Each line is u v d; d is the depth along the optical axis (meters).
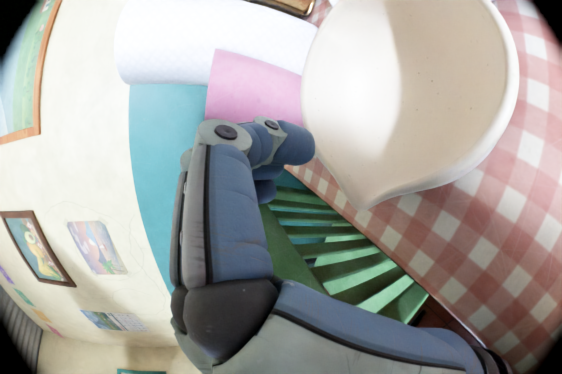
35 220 0.215
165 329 0.788
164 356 0.807
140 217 0.478
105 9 0.138
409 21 0.055
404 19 0.056
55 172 0.254
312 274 0.203
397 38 0.071
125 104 0.324
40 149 0.191
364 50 0.090
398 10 0.052
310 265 1.047
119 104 0.315
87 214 0.368
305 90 0.105
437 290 0.077
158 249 0.558
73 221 0.339
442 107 0.067
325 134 0.106
